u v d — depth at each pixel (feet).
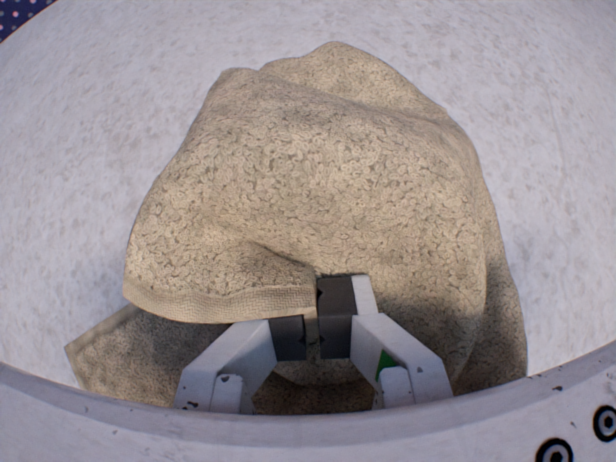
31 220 0.528
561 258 0.433
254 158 0.228
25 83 0.669
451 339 0.257
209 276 0.254
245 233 0.291
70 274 0.489
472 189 0.275
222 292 0.245
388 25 0.579
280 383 0.341
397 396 0.174
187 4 0.652
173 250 0.251
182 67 0.585
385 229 0.260
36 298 0.482
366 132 0.242
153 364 0.429
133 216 0.506
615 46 0.568
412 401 0.169
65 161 0.555
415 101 0.413
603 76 0.530
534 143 0.489
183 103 0.558
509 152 0.488
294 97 0.270
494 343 0.356
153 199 0.234
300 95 0.276
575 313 0.405
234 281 0.249
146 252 0.241
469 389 0.329
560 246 0.438
